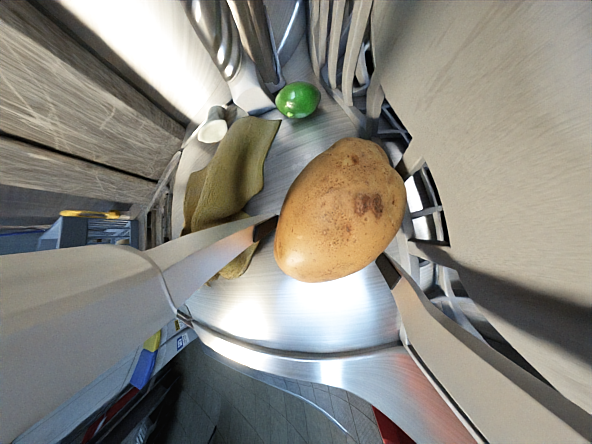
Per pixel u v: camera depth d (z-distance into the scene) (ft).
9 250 3.133
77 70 0.625
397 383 0.287
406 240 0.299
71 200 1.621
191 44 0.632
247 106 0.456
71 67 0.621
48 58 0.616
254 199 0.538
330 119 0.438
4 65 0.656
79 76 0.633
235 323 0.574
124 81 0.714
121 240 1.680
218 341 0.585
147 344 3.962
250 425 4.153
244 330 0.555
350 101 0.315
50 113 0.752
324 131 0.447
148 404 6.115
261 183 0.520
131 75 0.713
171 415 6.486
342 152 0.207
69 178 1.106
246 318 0.548
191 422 5.688
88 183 1.148
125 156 0.906
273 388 3.781
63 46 0.635
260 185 0.521
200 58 0.653
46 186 1.196
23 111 0.764
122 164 0.965
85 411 3.781
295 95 0.322
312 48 0.417
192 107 0.804
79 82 0.646
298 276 0.270
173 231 0.822
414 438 0.284
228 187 0.450
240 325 0.562
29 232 1.897
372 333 0.371
